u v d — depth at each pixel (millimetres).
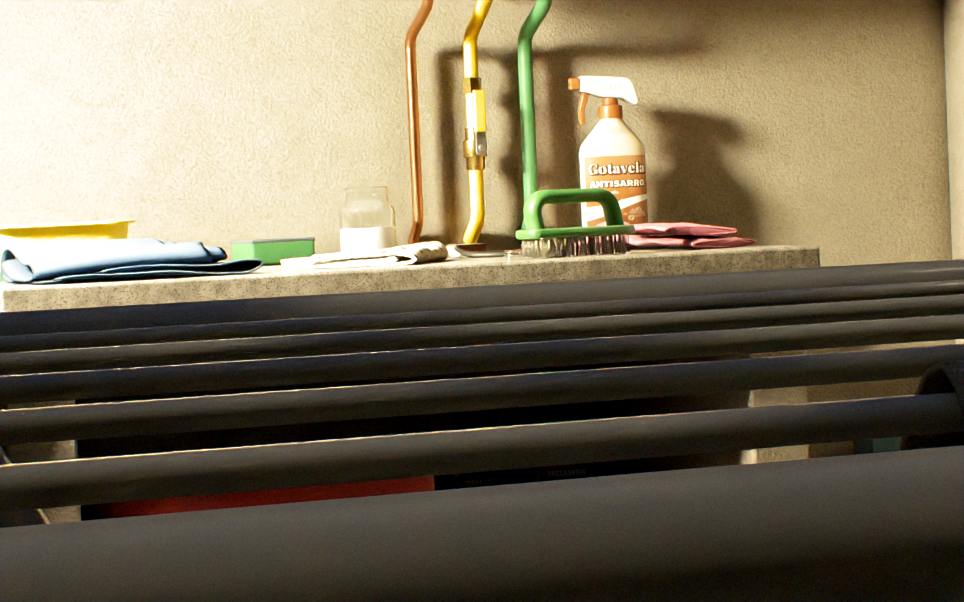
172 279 2598
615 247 2862
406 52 3233
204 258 2662
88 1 3118
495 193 3315
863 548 204
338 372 454
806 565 203
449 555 193
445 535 193
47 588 182
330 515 194
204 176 3175
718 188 3431
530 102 3287
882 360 399
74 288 2559
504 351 465
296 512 194
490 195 3313
